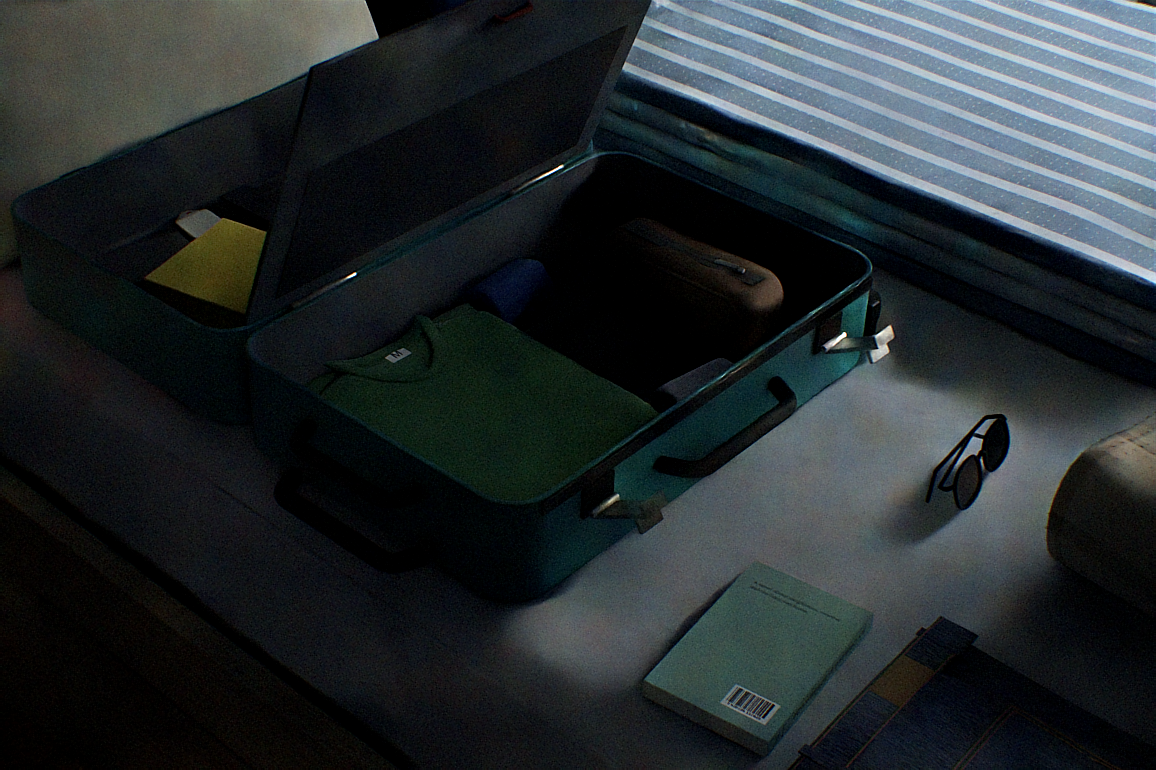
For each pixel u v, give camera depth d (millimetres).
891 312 1918
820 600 1511
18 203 1830
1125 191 1927
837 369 1783
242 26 2037
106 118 1938
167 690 1786
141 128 1967
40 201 1859
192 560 1737
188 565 1748
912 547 1603
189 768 1832
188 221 1990
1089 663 1487
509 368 1702
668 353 1809
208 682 1709
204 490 1681
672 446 1589
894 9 2306
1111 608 1543
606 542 1568
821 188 1993
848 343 1715
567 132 1872
